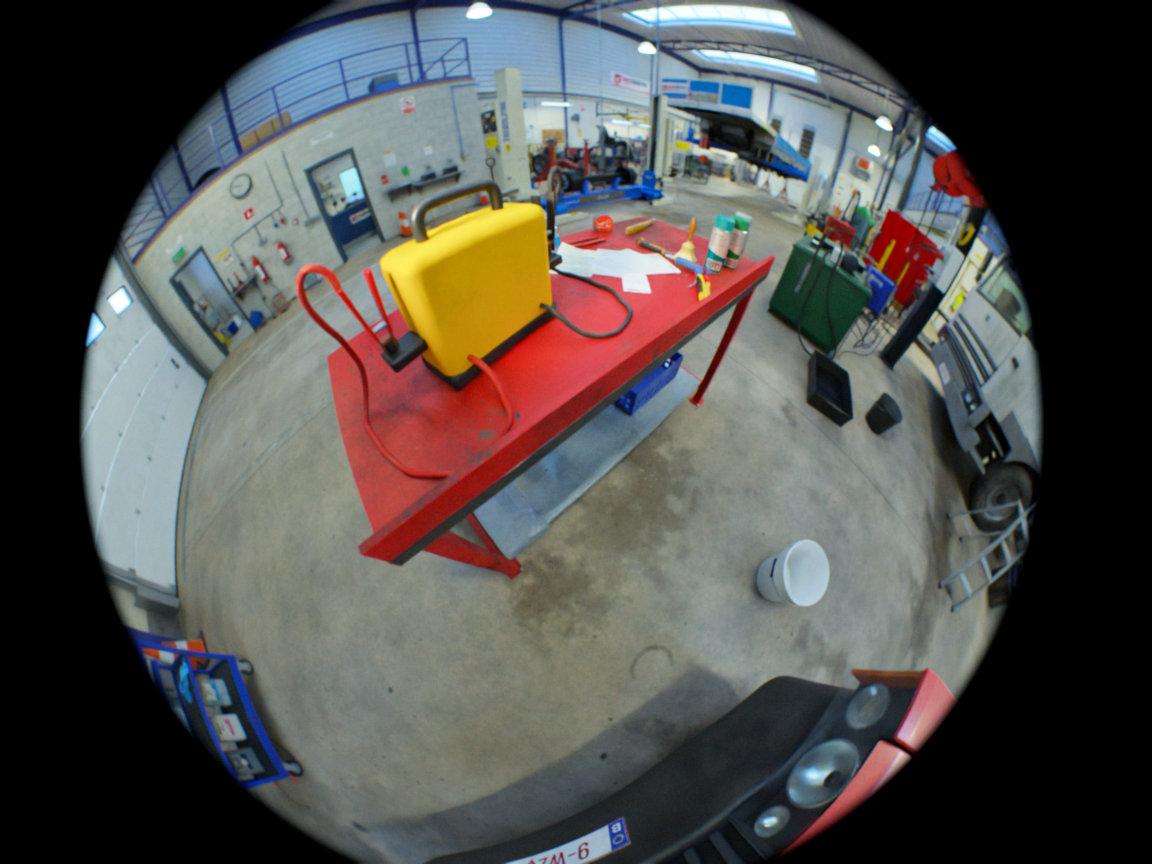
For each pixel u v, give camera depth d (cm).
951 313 212.6
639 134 961.5
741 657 81.4
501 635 97.0
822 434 140.1
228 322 316.8
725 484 129.2
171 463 119.2
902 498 103.2
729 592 99.8
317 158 203.2
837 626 75.8
